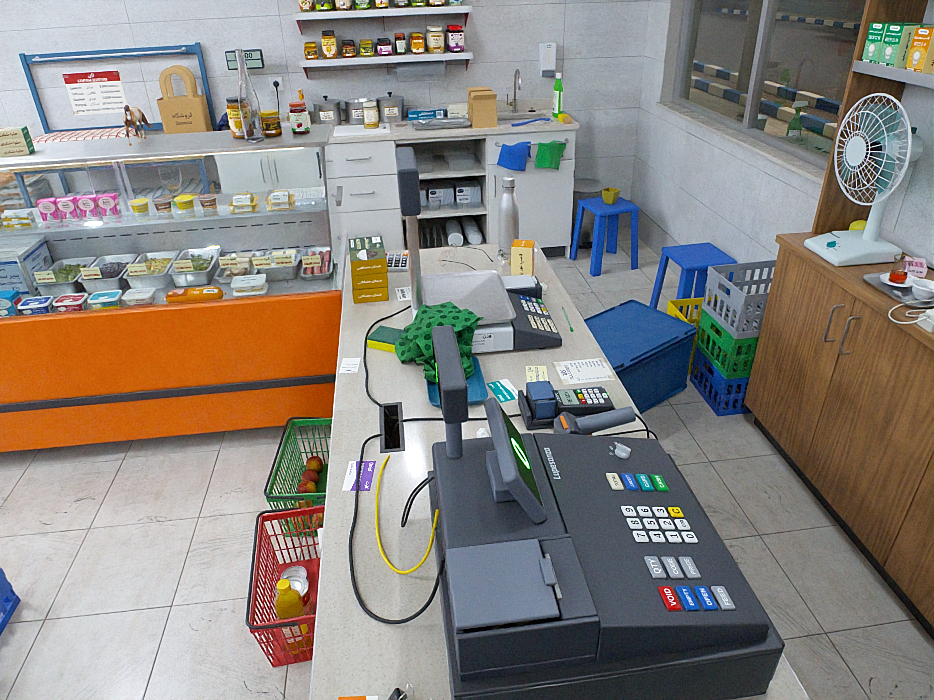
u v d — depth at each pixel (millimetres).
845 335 2060
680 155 3965
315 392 2689
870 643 1901
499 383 1538
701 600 816
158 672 1893
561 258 4481
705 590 831
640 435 1355
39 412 2574
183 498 2532
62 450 2811
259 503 2497
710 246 3491
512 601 772
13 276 2568
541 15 4162
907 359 1852
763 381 2635
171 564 2246
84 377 2521
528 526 899
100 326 2423
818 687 1792
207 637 1993
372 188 4044
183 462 2720
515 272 1998
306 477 2533
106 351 2478
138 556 2281
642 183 4609
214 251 2851
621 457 1059
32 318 2385
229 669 1897
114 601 2116
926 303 1905
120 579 2194
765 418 2644
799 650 1892
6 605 2102
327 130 2626
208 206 2462
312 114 4274
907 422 1873
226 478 2627
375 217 4140
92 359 2487
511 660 772
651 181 4446
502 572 809
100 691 1844
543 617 754
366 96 4279
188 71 4014
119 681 1870
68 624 2043
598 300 3909
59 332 2414
